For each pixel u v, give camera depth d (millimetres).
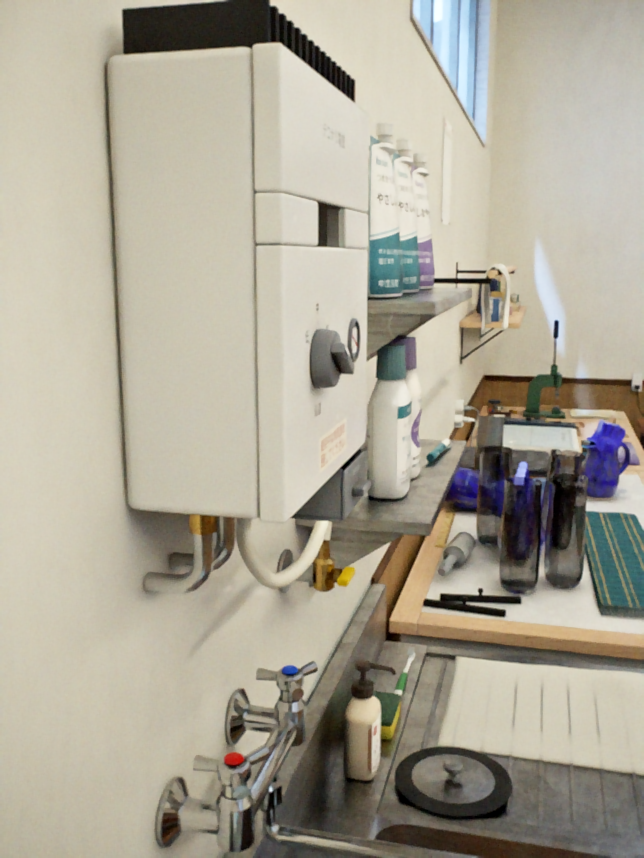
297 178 606
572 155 4329
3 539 510
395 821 1162
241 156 577
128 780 689
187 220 595
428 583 2008
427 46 2036
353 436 834
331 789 1227
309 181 637
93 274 596
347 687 1361
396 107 1700
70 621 589
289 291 601
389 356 1172
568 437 3368
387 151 1091
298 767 1087
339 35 1230
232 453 621
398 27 1678
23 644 536
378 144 1061
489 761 1287
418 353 2176
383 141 1107
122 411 647
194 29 576
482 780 1237
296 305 620
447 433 2969
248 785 787
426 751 1313
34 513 540
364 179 824
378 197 1058
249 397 610
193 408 622
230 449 621
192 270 601
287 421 613
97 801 640
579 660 1739
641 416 4493
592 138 4290
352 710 1237
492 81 4215
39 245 531
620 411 4515
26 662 540
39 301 534
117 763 668
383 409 1164
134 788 700
